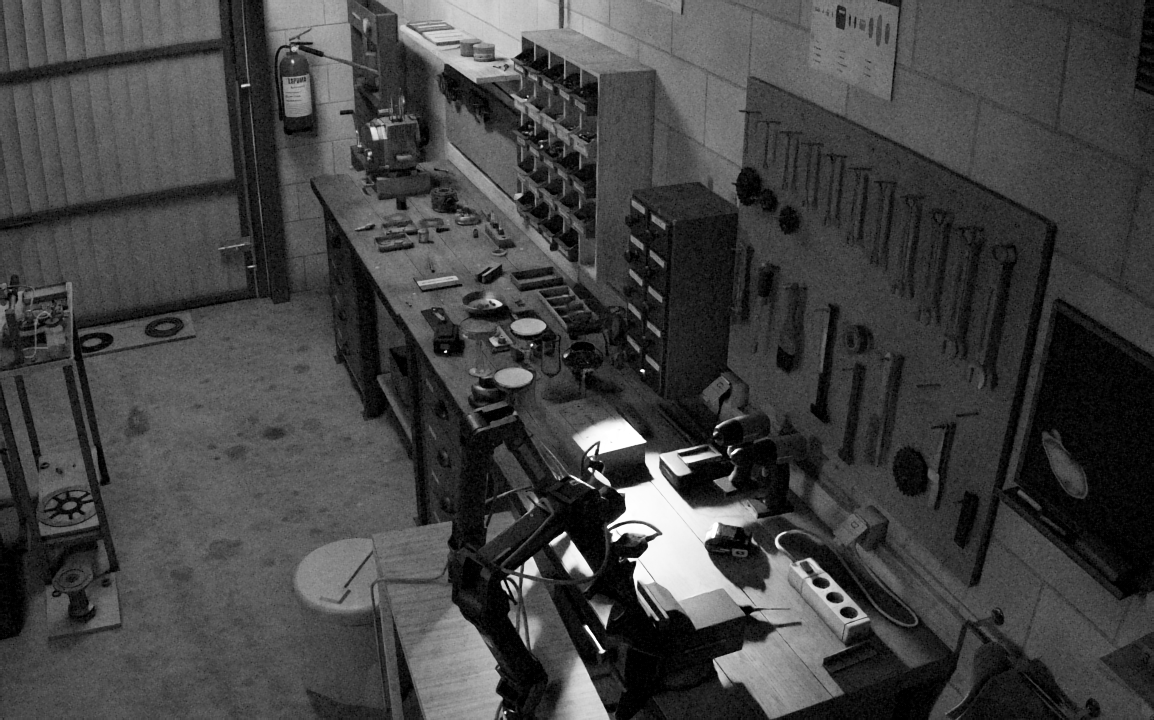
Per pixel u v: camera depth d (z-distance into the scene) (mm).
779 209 2598
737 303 2785
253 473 4465
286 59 5253
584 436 2905
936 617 2307
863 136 2241
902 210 2171
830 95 2367
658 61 3080
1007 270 1919
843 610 2337
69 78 5037
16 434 4695
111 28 5018
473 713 2156
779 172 2566
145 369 5220
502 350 3434
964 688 2277
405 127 4561
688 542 2616
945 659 2263
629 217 2884
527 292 3810
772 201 2584
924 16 2024
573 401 3060
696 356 2951
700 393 3013
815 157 2418
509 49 4169
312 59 5428
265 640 3609
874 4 2149
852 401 2429
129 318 5681
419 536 2655
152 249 5603
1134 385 1694
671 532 2650
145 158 5378
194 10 5140
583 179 3308
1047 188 1822
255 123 5367
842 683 2201
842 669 2234
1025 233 1857
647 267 2842
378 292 3916
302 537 4103
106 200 5373
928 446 2230
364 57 5308
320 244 5894
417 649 2314
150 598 3772
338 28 5405
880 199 2175
